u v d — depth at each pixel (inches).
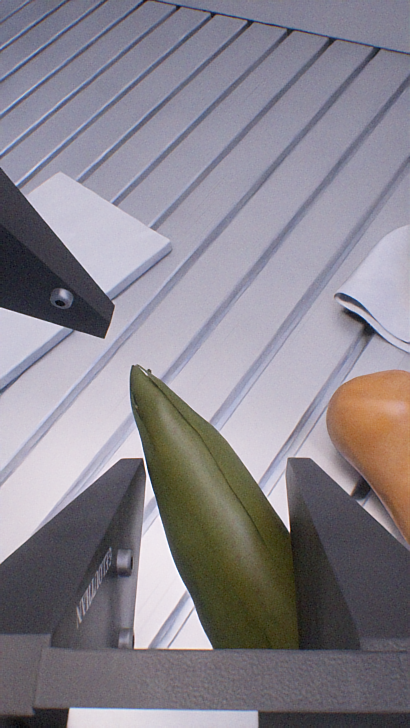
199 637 14.17
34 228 6.15
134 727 2.84
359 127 23.46
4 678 3.17
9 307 7.10
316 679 2.94
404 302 18.34
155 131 25.13
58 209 22.53
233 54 27.51
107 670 3.01
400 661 2.98
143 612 14.65
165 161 23.96
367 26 25.83
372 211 21.43
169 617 14.54
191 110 25.59
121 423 17.65
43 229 6.27
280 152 23.34
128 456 17.03
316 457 16.23
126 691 2.94
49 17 31.96
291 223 21.51
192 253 21.07
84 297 6.70
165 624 14.47
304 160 22.84
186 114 25.48
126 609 5.73
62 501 16.66
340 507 5.26
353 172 22.11
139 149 24.61
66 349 19.45
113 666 3.02
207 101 25.78
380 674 2.94
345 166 22.35
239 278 20.07
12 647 3.27
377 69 25.37
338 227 20.71
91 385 18.54
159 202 22.68
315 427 16.72
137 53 28.71
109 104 26.87
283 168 22.76
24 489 16.92
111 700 2.92
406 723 3.00
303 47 27.04
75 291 6.58
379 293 18.09
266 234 21.00
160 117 25.62
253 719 2.84
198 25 29.50
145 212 22.48
